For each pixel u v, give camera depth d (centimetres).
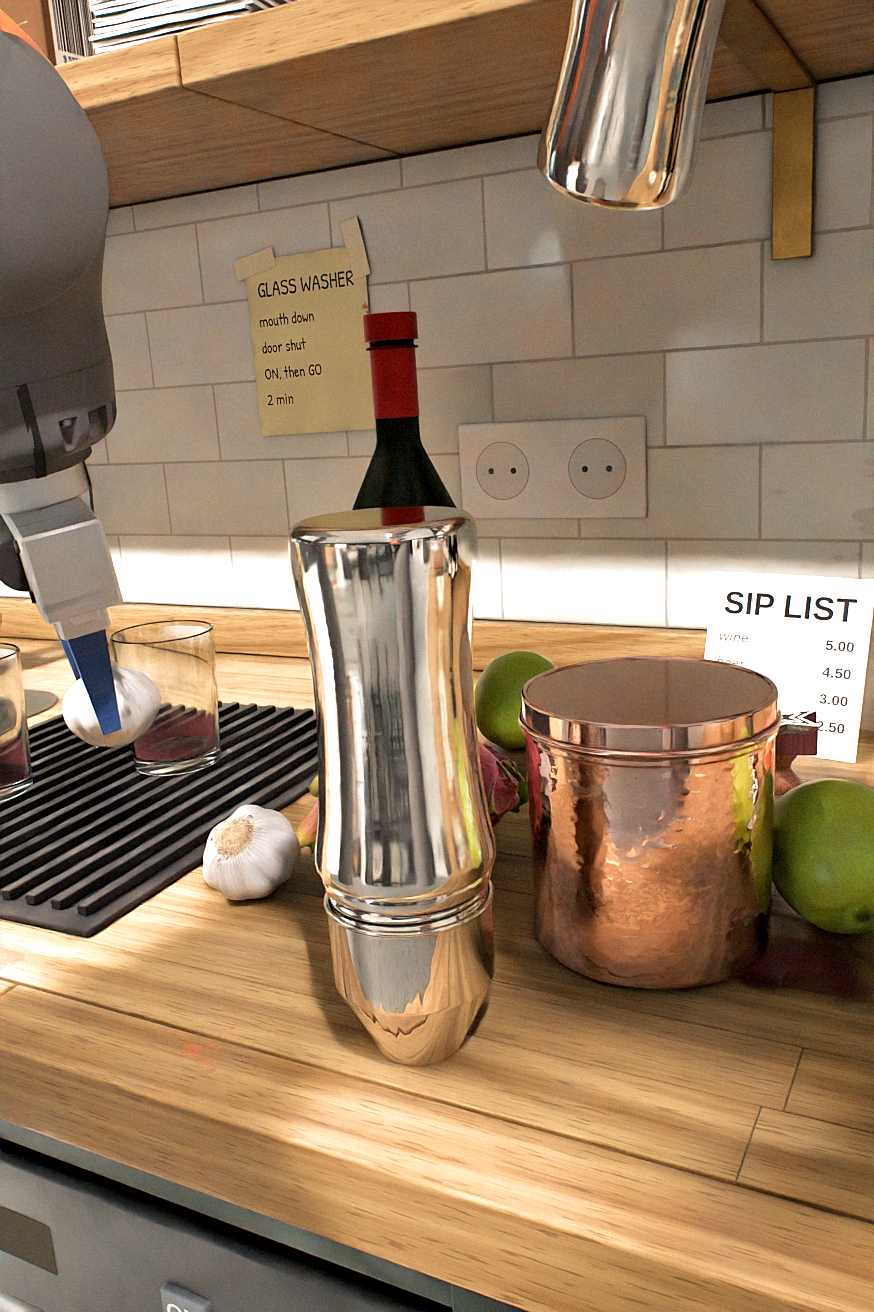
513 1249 35.2
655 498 89.3
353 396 99.7
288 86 69.5
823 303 80.0
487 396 94.0
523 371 91.9
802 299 80.6
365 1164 37.5
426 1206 36.5
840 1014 44.0
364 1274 43.4
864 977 46.5
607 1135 38.0
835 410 81.4
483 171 89.4
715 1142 37.3
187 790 71.3
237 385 105.8
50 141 41.4
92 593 49.7
